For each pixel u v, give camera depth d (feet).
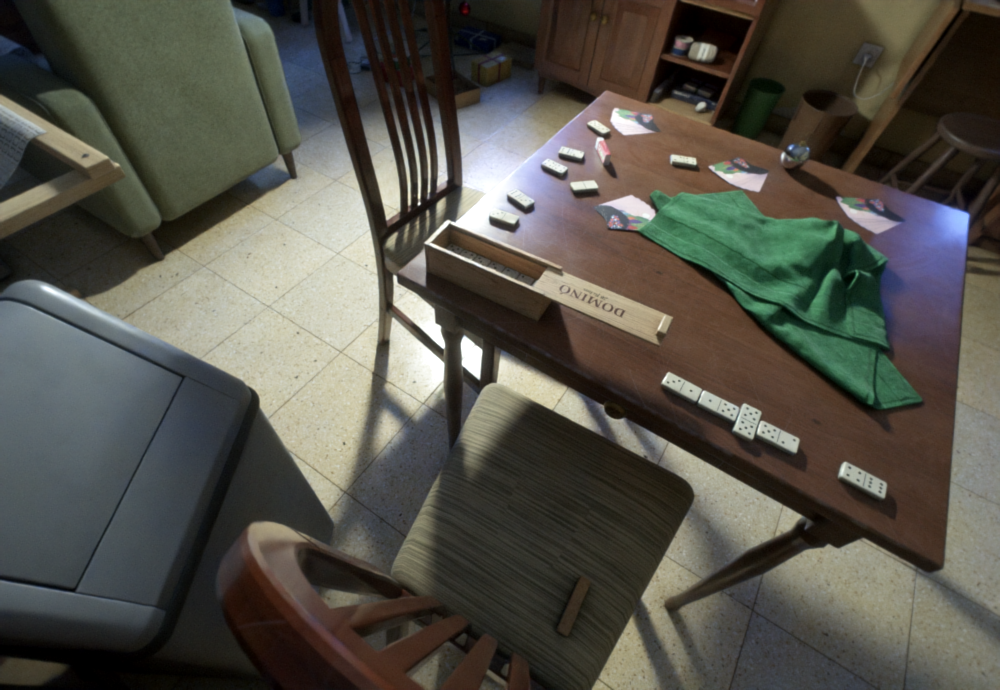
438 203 4.204
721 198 2.943
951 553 4.177
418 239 3.889
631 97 7.746
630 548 2.541
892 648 3.720
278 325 5.280
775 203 2.955
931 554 1.734
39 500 1.617
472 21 10.005
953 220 2.945
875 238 2.801
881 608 3.885
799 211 2.919
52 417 1.718
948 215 2.973
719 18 7.675
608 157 3.067
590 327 2.287
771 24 7.427
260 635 0.690
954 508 4.422
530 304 2.232
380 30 3.111
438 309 2.682
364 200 3.637
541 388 4.969
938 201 7.340
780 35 7.454
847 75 7.327
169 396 2.046
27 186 6.460
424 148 3.771
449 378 3.197
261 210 6.411
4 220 2.343
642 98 7.662
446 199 4.240
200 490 2.017
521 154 7.522
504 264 2.412
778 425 2.020
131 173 4.888
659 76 7.628
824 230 2.599
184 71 4.855
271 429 2.657
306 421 4.610
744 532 4.193
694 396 2.054
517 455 2.814
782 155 3.136
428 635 1.147
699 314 2.373
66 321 1.856
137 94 4.602
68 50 4.072
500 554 2.483
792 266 2.499
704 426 1.999
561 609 2.348
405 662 0.854
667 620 3.755
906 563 4.107
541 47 8.016
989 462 4.724
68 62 4.139
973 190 7.365
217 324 5.246
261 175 6.864
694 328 2.317
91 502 1.722
